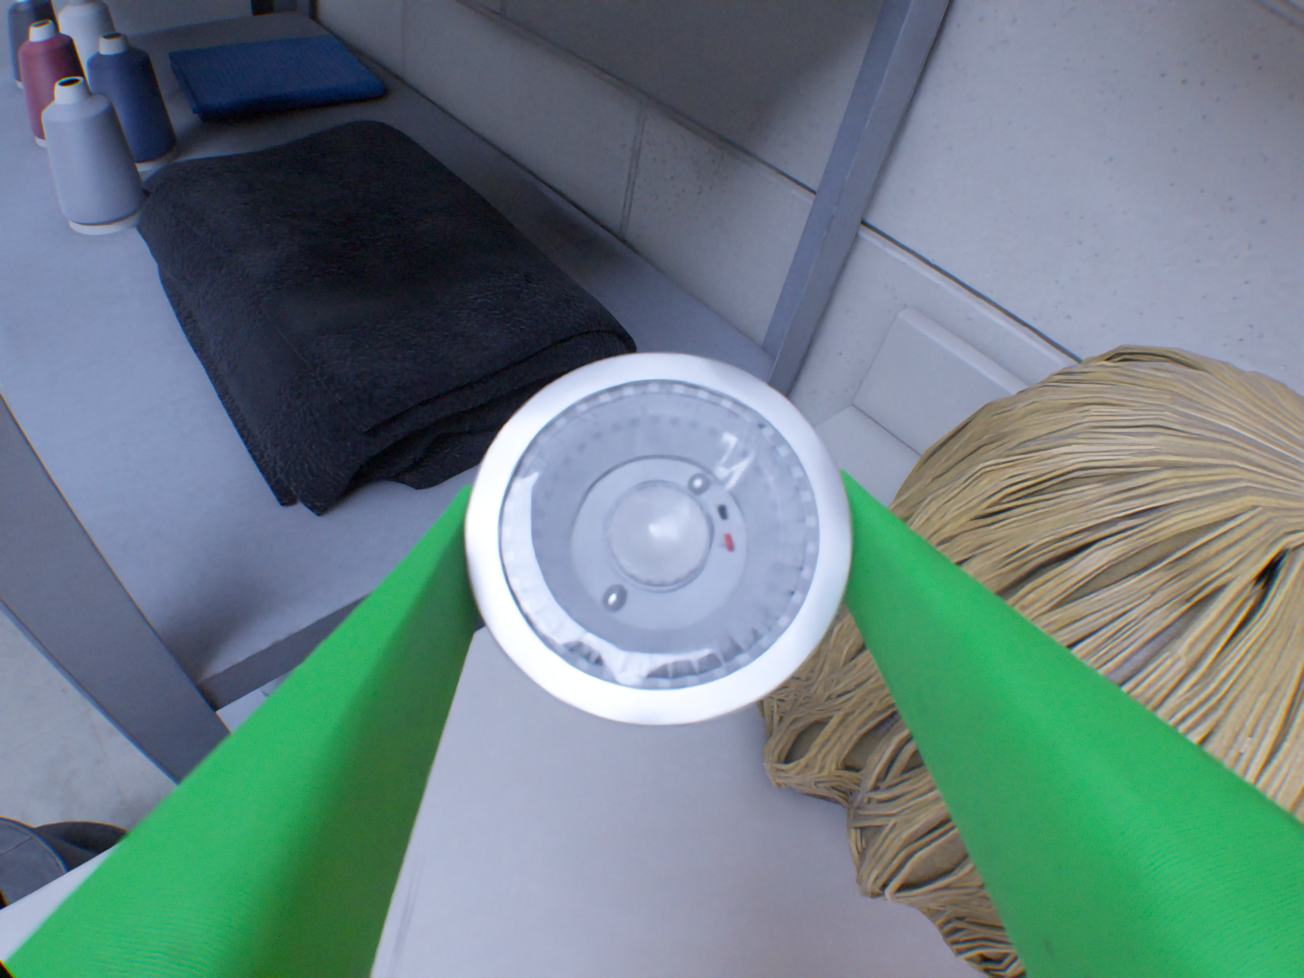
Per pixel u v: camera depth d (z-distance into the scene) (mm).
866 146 382
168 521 349
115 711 268
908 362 449
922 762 190
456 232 456
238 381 390
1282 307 300
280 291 387
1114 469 179
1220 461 171
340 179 490
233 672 311
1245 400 192
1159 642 152
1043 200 365
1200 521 160
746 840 289
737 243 539
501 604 87
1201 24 275
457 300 411
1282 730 135
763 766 312
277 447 366
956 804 63
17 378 392
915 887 200
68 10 579
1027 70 341
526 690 316
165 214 452
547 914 257
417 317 396
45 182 536
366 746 55
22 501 187
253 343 385
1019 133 359
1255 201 291
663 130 545
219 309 418
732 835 289
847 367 512
